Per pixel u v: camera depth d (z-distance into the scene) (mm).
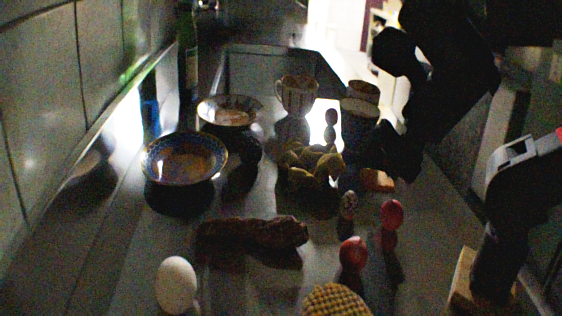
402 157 332
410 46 334
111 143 381
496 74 260
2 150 179
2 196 179
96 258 309
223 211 405
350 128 543
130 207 385
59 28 259
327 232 394
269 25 1491
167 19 726
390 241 390
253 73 1252
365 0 5577
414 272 349
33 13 209
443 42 263
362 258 326
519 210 241
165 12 698
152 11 593
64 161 290
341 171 457
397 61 331
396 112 1714
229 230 359
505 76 1878
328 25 5478
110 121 375
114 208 379
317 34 1538
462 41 261
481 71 253
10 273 164
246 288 313
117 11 414
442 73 280
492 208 268
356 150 567
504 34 218
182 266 273
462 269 333
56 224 241
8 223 186
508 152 274
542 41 199
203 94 725
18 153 203
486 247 293
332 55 1190
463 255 353
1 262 164
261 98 738
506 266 270
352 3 5585
